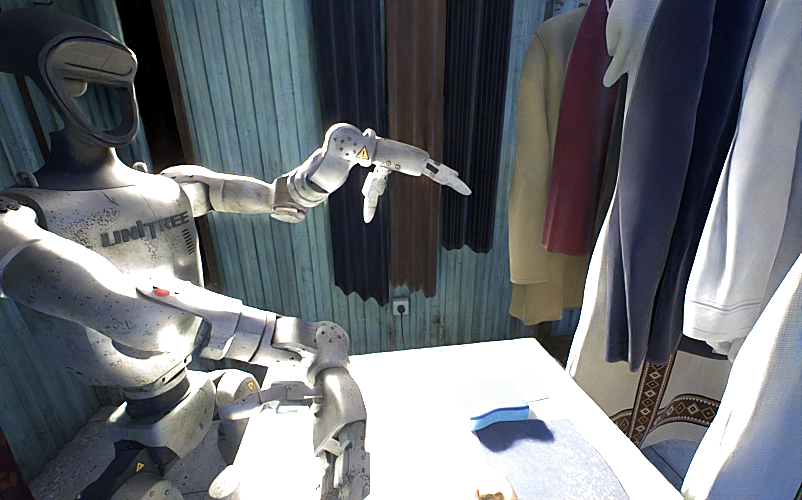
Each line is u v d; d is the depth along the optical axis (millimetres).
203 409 563
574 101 662
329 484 320
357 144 453
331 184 470
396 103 1174
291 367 382
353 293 1510
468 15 1104
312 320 1531
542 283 877
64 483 1166
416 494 392
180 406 525
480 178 1299
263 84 1201
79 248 318
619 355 567
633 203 458
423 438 466
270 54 1167
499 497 333
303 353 380
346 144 449
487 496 329
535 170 760
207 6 1105
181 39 1114
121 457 485
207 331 332
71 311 289
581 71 647
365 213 524
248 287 1424
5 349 1106
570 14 686
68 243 317
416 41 1120
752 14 384
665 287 505
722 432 405
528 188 769
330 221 1281
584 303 635
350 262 1346
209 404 579
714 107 418
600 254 579
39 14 341
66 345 404
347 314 1549
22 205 330
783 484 457
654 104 417
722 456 393
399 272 1392
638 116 439
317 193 499
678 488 1125
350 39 1064
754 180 357
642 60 428
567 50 717
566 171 698
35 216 332
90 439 1340
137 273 417
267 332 359
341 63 1101
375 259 1346
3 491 681
